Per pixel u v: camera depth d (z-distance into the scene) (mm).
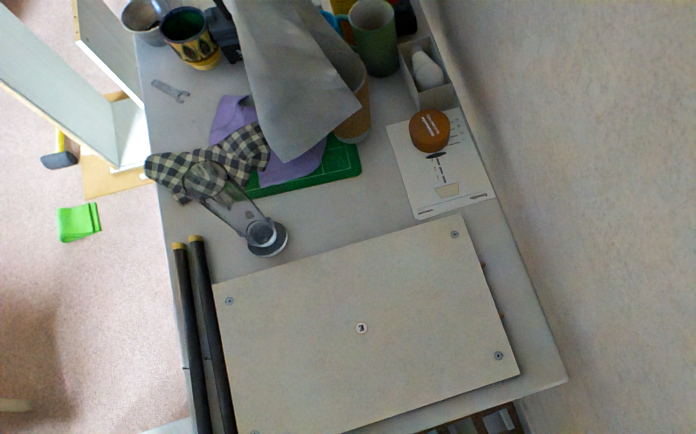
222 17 674
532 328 598
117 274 1392
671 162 291
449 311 589
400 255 612
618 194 369
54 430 1255
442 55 842
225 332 581
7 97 1589
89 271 1395
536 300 610
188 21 698
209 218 647
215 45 697
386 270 606
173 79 719
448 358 570
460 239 619
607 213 398
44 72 1259
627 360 454
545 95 449
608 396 540
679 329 343
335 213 649
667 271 334
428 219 646
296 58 503
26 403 1255
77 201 1467
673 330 352
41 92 1221
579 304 539
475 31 604
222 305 591
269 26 464
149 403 1277
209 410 561
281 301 593
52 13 1703
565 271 551
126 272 1394
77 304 1363
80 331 1339
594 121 371
